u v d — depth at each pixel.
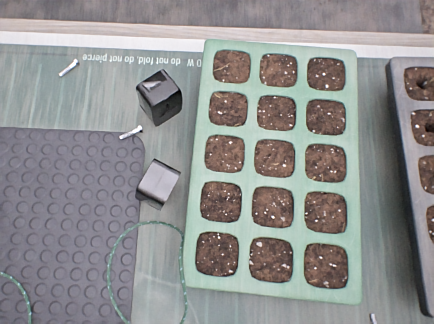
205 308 0.529
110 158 0.584
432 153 0.525
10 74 0.630
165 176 0.504
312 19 1.597
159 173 0.504
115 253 0.545
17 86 0.624
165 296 0.534
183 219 0.563
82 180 0.575
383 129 0.600
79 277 0.537
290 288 0.477
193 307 0.530
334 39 0.679
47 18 1.602
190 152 0.591
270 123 0.540
